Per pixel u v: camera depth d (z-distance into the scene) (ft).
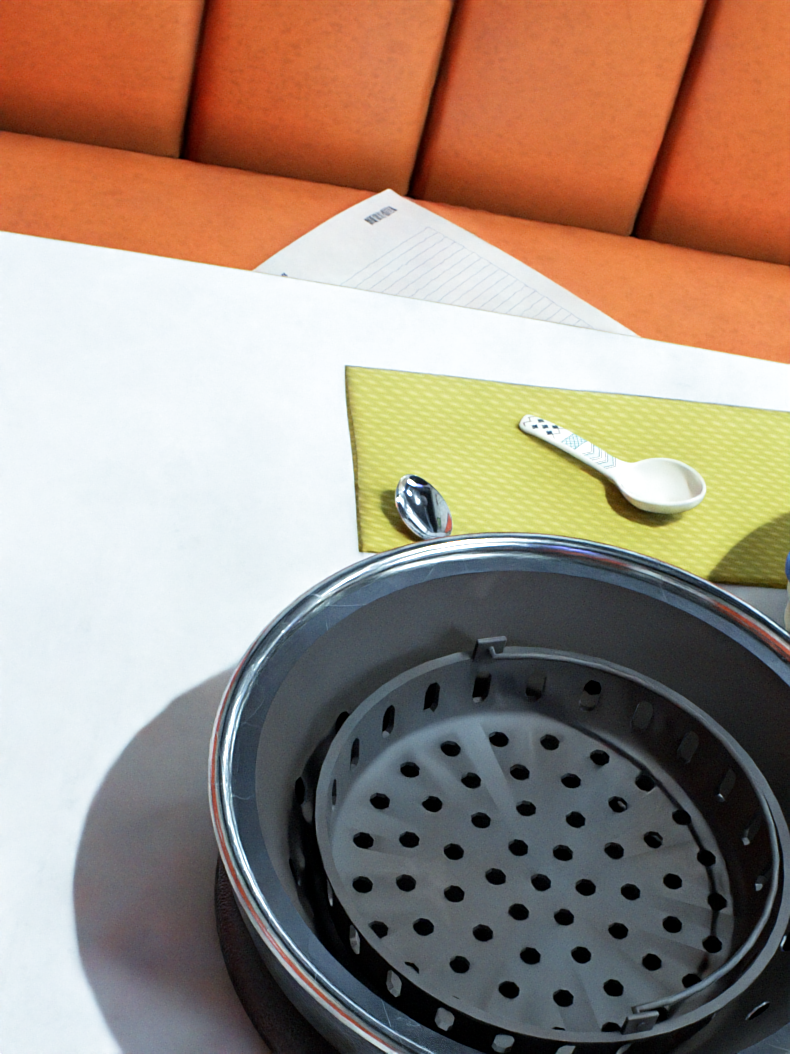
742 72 7.044
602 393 5.571
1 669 4.866
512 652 4.759
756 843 4.693
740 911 4.682
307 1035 4.454
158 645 4.965
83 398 5.300
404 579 4.714
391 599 4.698
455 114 7.217
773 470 5.523
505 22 6.958
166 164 7.264
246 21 6.989
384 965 4.367
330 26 6.977
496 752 4.792
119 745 4.813
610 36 6.966
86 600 4.997
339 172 7.389
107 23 6.994
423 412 5.437
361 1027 4.134
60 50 7.066
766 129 7.170
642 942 4.605
